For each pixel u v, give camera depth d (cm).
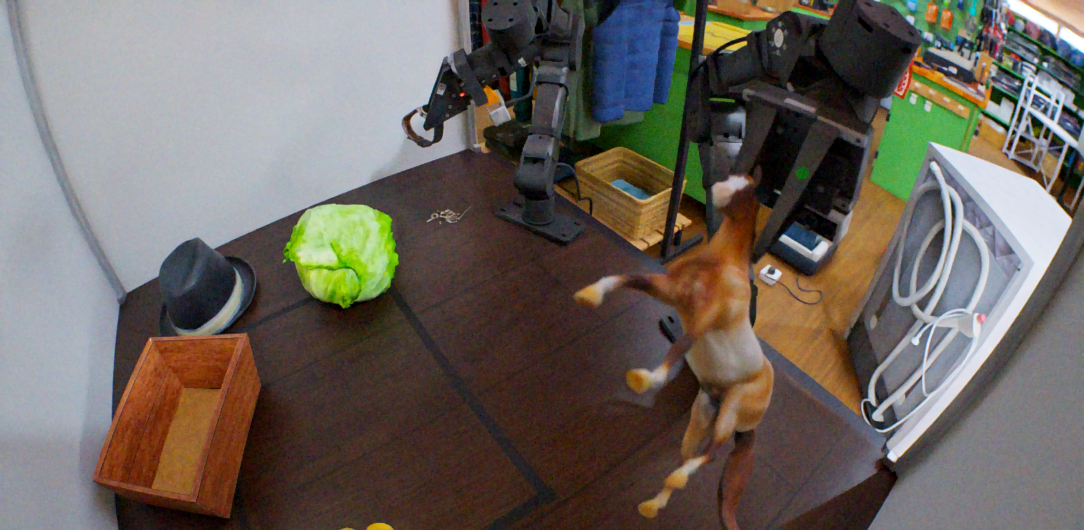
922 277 111.8
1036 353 25.3
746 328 27.7
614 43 144.3
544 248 90.8
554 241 92.5
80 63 50.0
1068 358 18.0
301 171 98.1
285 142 91.8
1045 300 27.5
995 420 27.7
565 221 95.9
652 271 85.7
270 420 59.8
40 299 42.5
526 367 69.2
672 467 56.2
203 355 59.5
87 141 58.9
